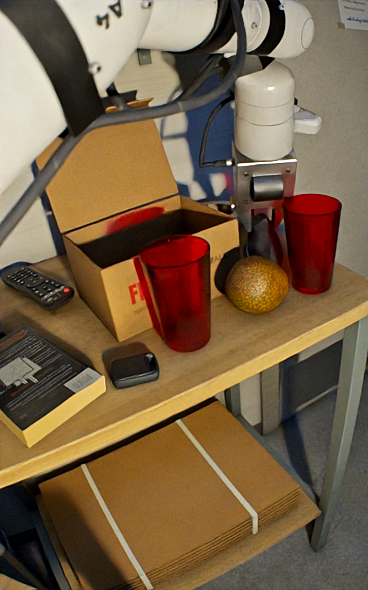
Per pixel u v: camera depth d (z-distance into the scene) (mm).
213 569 831
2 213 742
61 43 141
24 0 120
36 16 126
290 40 366
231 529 837
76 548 820
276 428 1411
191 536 826
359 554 983
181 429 1078
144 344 562
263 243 687
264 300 543
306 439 1356
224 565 836
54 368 509
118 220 662
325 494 876
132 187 670
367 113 1037
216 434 1051
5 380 500
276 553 1041
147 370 500
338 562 978
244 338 547
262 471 941
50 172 178
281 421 1433
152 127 677
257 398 1309
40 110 153
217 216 628
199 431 1065
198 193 915
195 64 782
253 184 560
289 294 615
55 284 681
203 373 504
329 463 821
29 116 150
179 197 702
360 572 933
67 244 616
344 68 942
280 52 374
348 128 1029
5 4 116
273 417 1373
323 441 1338
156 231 706
